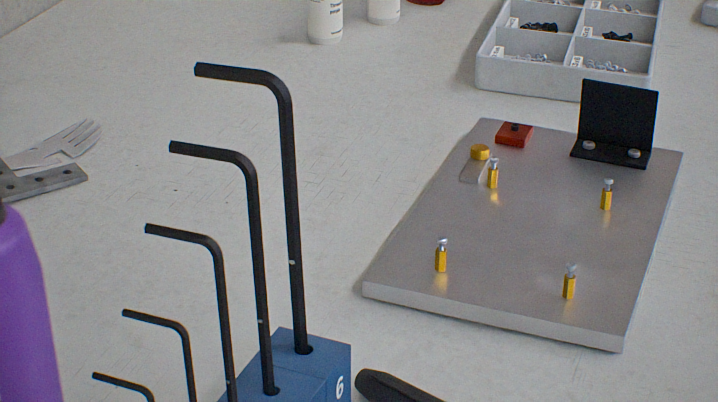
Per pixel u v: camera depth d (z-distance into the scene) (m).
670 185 0.704
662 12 0.955
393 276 0.613
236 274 0.638
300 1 1.032
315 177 0.738
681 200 0.714
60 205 0.704
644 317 0.602
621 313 0.583
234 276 0.636
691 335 0.587
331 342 0.515
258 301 0.462
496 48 0.890
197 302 0.613
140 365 0.564
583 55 0.895
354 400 0.542
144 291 0.622
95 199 0.711
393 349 0.578
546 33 0.896
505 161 0.730
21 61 0.910
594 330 0.570
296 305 0.497
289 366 0.499
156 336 0.585
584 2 1.016
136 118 0.815
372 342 0.583
